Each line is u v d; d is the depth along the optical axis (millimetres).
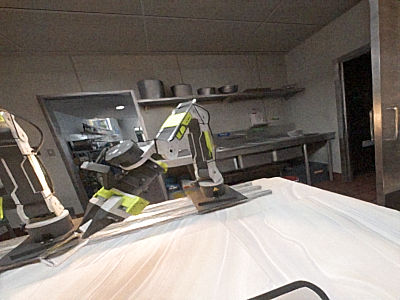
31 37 1535
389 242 335
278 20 1778
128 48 1918
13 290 342
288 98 2719
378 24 955
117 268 364
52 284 344
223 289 282
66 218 501
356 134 2282
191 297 276
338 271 287
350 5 1691
